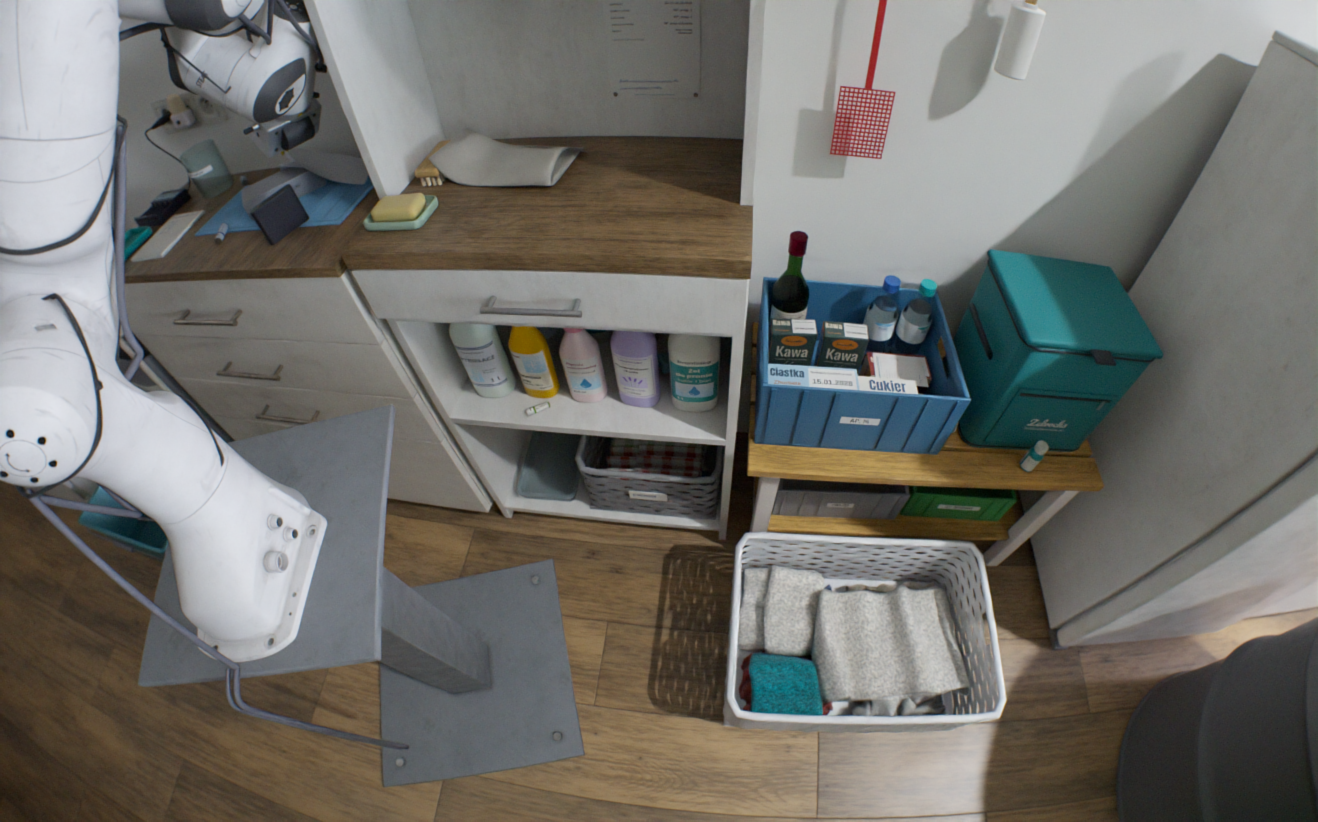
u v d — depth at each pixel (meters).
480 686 1.071
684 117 0.854
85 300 0.294
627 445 1.324
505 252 0.674
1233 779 0.604
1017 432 0.922
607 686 1.115
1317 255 0.499
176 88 0.801
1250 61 0.591
